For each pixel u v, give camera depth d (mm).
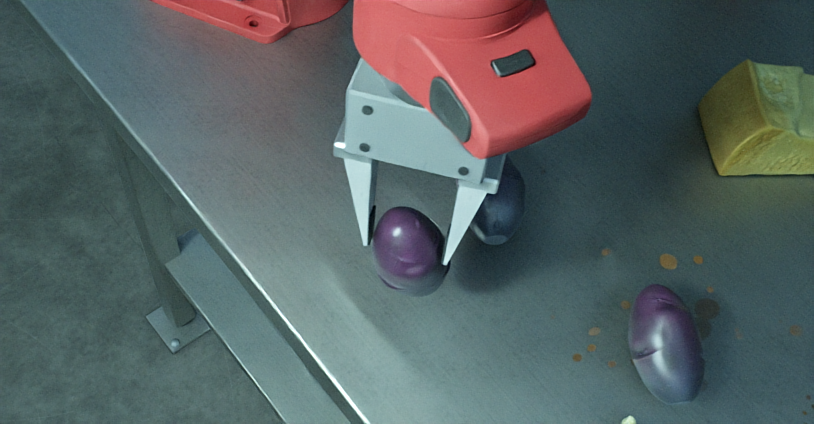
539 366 689
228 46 804
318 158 757
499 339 696
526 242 743
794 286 755
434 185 759
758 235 776
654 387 661
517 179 715
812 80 804
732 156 775
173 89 773
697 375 655
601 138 807
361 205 551
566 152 794
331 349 674
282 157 753
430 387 669
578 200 770
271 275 698
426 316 697
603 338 708
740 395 700
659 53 867
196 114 763
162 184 759
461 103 387
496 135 383
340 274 706
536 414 670
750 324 732
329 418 1248
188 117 761
